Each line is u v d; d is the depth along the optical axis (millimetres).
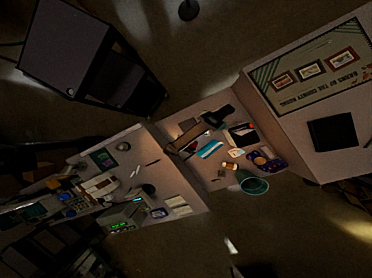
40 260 1164
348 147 420
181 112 690
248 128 542
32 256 1153
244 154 681
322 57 390
